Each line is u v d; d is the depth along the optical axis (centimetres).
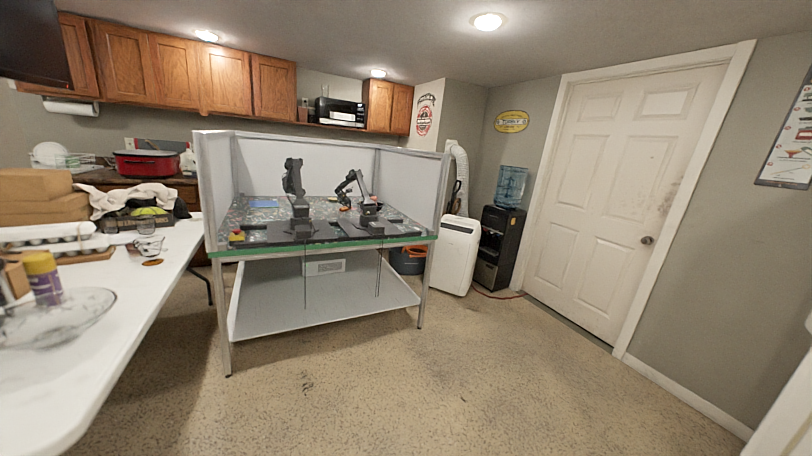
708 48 154.9
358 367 169.8
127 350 80.3
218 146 168.2
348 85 328.8
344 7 150.3
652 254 179.7
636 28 140.9
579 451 133.9
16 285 94.7
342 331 199.8
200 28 207.4
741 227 146.6
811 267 128.1
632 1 118.2
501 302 260.1
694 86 166.2
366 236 161.8
